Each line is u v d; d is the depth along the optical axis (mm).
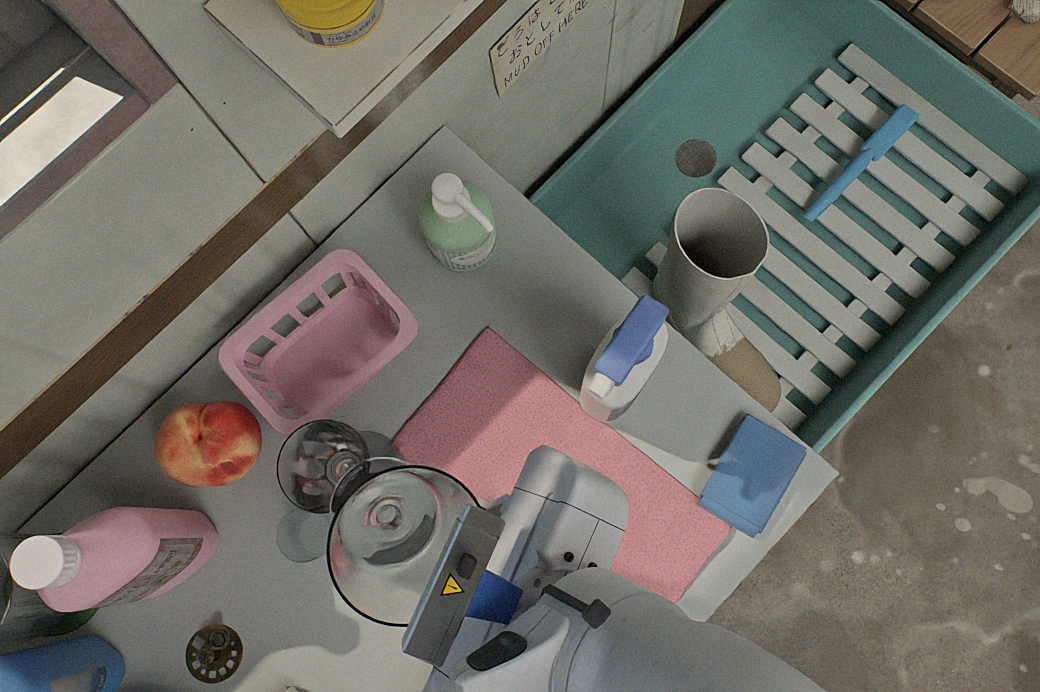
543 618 503
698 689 421
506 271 968
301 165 836
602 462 922
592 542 574
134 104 619
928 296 1444
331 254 899
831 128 1485
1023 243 1776
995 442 1705
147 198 701
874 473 1700
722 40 1512
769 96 1529
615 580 519
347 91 578
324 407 869
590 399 833
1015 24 1433
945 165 1466
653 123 1525
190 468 866
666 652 445
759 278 1469
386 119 902
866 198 1460
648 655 449
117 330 802
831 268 1440
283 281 974
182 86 650
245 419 885
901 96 1491
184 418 876
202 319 911
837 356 1412
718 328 1313
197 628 906
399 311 885
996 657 1633
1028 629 1640
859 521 1684
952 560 1666
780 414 1398
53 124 607
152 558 778
